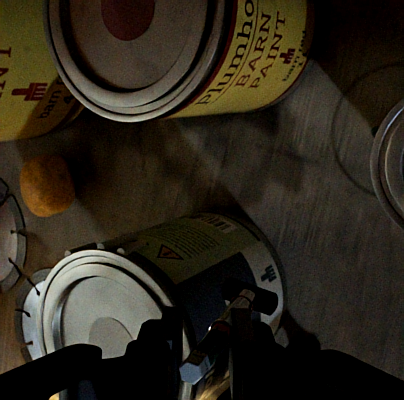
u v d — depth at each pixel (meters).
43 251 0.513
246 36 0.272
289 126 0.372
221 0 0.248
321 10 0.348
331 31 0.349
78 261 0.320
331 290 0.375
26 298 0.533
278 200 0.385
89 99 0.297
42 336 0.345
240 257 0.357
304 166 0.371
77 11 0.294
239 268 0.350
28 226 0.518
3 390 0.132
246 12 0.266
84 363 0.149
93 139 0.462
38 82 0.400
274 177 0.384
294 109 0.369
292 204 0.380
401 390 0.136
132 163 0.445
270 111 0.378
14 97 0.391
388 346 0.361
